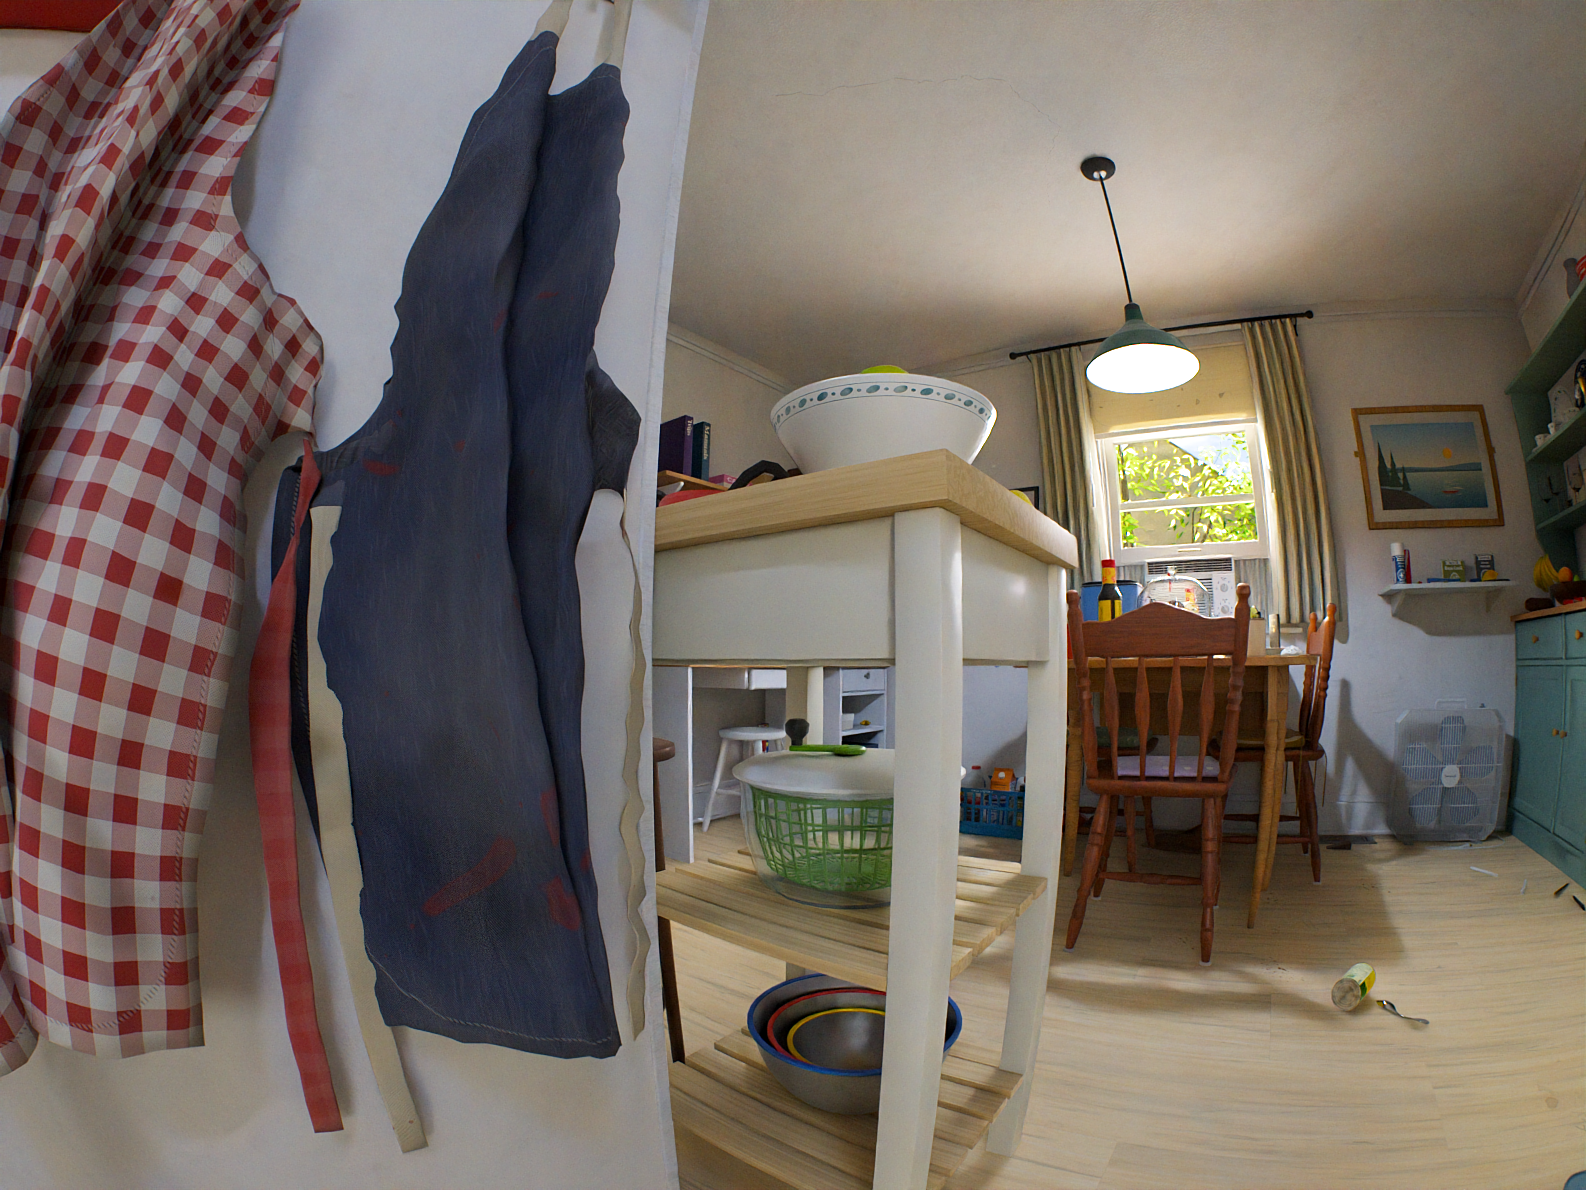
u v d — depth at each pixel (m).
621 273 0.615
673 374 2.951
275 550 0.360
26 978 0.129
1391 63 0.756
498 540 0.355
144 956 0.197
